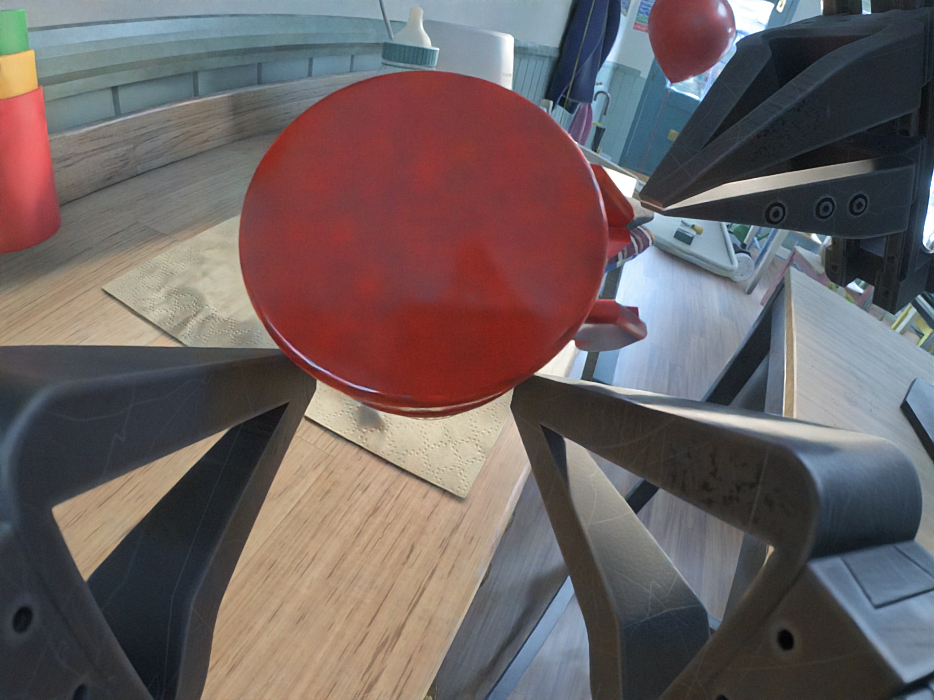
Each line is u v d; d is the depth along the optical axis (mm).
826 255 145
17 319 191
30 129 175
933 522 205
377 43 589
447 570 151
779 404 310
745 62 95
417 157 54
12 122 162
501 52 426
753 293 2655
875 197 85
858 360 351
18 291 208
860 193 85
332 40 503
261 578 134
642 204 105
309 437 183
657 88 3101
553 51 1420
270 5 403
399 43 350
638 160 3513
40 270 226
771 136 81
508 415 214
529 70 1324
